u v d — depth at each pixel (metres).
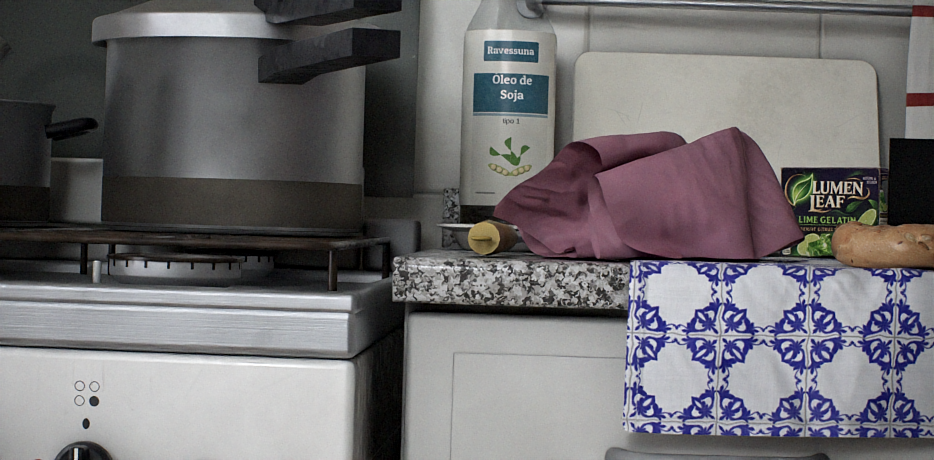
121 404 1.256
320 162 1.570
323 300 1.250
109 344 1.257
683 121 1.791
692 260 1.423
